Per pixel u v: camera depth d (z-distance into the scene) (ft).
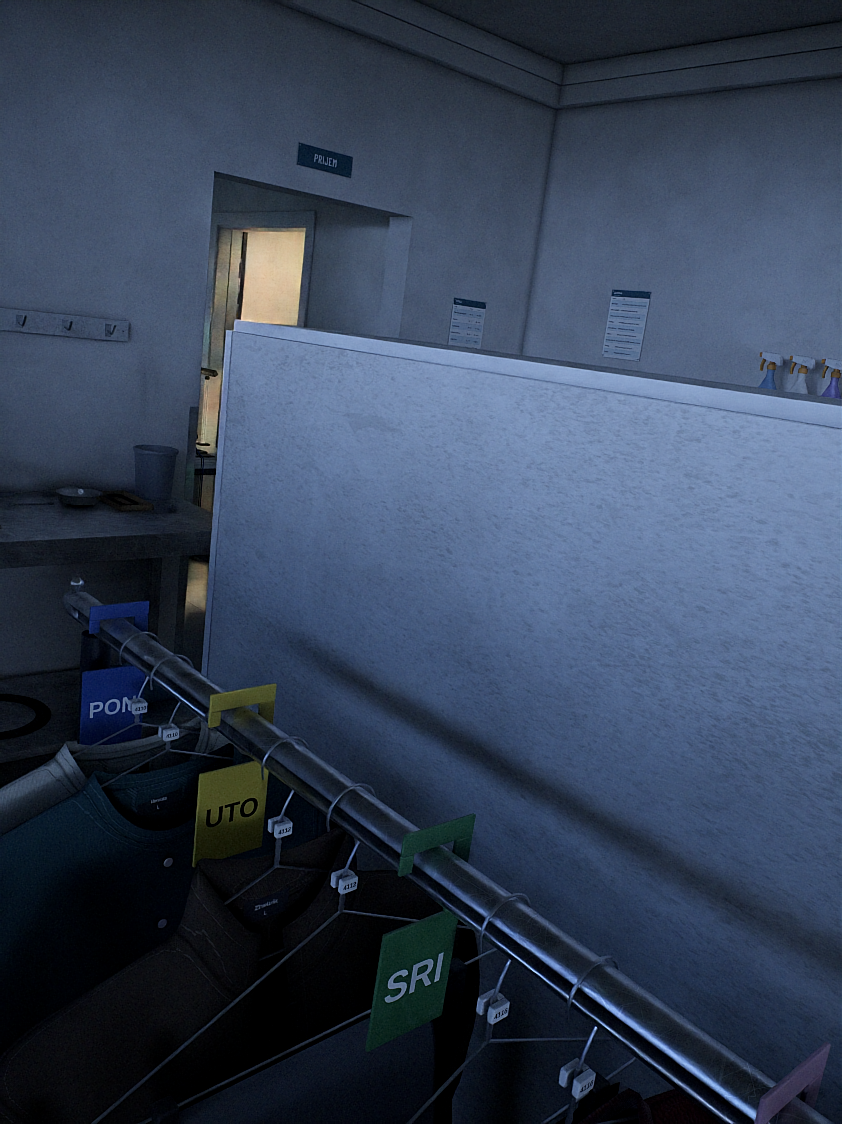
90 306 10.565
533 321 15.048
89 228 10.343
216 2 10.621
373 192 12.632
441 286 13.816
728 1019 2.864
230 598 4.963
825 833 2.597
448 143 13.239
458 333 14.252
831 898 2.596
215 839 2.729
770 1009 2.756
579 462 3.159
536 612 3.347
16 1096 2.159
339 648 4.257
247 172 11.383
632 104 13.406
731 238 12.394
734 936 2.831
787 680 2.652
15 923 2.794
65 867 2.873
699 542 2.836
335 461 4.190
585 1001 1.706
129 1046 2.349
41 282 10.159
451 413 3.610
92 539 9.064
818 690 2.586
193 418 11.740
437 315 13.907
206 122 10.897
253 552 4.761
